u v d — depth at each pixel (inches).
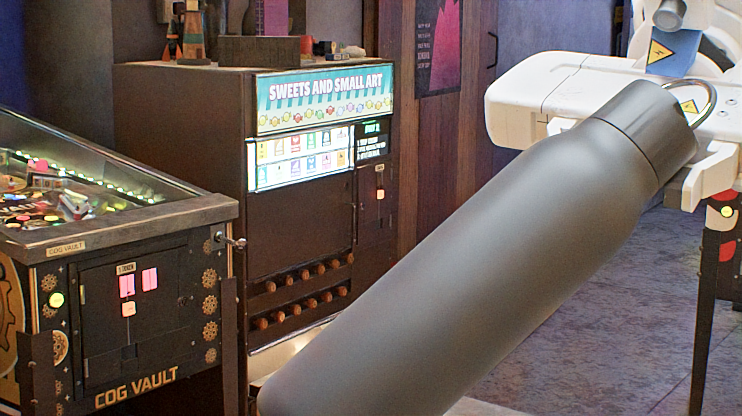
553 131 23.10
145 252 89.38
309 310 125.92
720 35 24.62
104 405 88.42
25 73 131.34
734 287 120.39
